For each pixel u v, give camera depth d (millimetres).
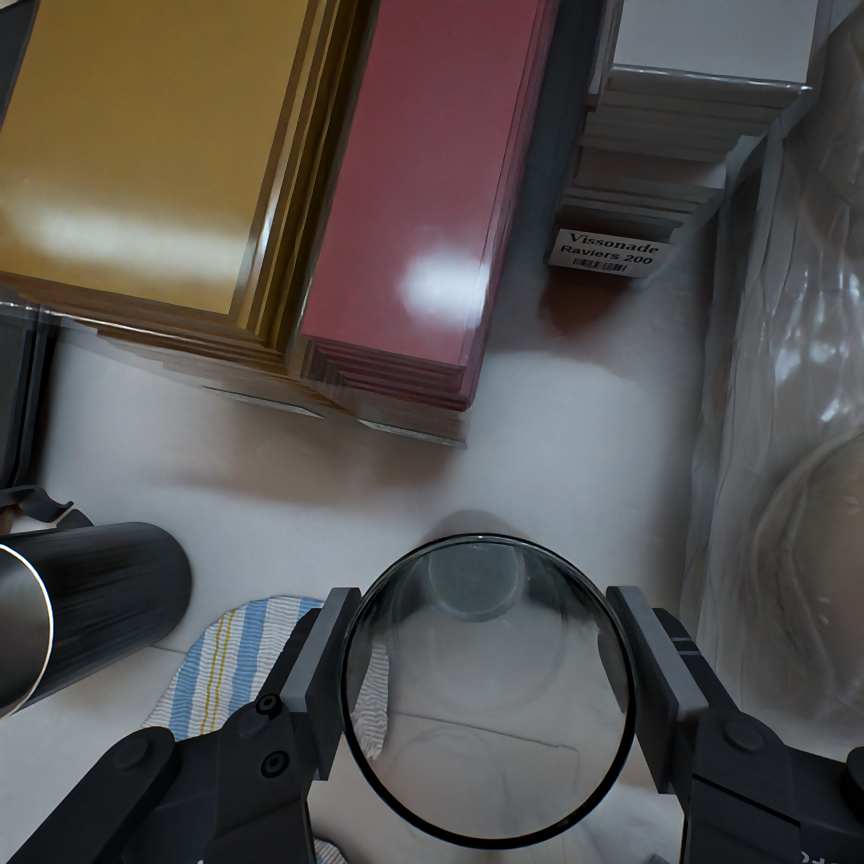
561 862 188
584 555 234
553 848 195
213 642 243
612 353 242
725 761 66
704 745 69
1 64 277
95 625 184
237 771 70
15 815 246
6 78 276
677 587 229
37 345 249
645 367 240
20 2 279
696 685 80
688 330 240
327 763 90
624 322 243
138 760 71
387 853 228
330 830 231
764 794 62
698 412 236
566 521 237
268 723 77
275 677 94
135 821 66
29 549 175
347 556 245
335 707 97
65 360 269
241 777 69
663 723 80
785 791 62
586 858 194
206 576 250
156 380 263
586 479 238
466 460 244
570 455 239
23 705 166
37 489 235
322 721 88
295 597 244
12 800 246
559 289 247
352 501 247
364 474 247
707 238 243
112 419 263
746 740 68
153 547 231
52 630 166
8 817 246
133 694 247
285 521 249
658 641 91
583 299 246
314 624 103
